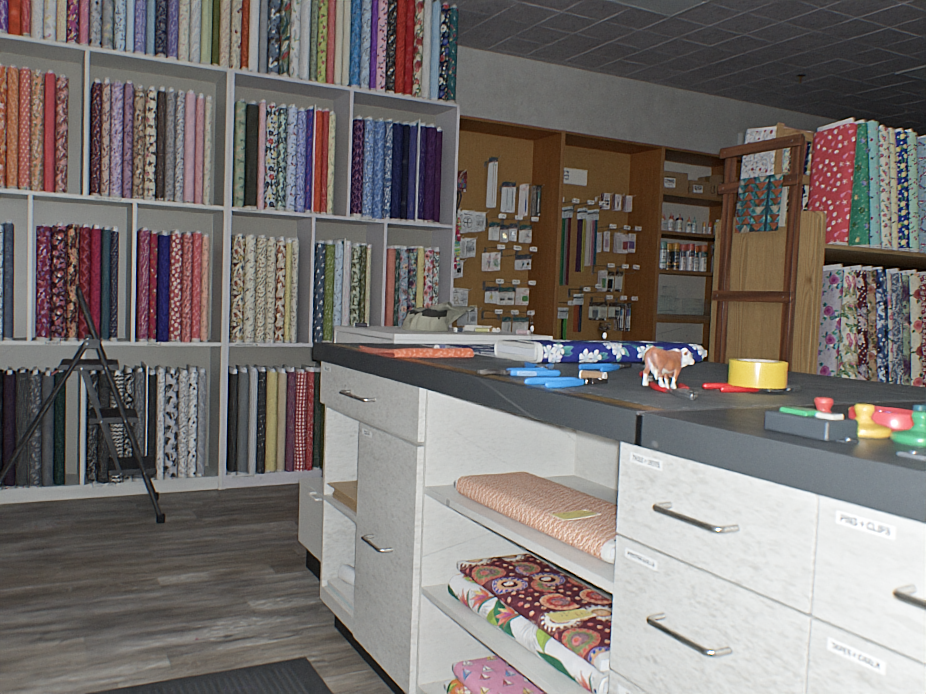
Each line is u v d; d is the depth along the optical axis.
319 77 4.603
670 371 1.546
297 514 4.059
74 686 2.234
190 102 4.297
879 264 4.194
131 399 4.264
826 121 7.569
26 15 3.923
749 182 3.807
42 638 2.528
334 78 4.660
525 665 1.603
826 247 3.597
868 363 3.798
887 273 3.920
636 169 6.219
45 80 4.006
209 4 4.304
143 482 4.316
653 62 6.045
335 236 5.006
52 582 3.005
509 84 6.031
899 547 0.894
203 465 4.477
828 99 6.892
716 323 4.028
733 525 1.095
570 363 2.163
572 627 1.567
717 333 4.022
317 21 4.567
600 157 6.156
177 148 4.283
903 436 1.015
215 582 3.074
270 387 4.598
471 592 1.858
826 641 0.975
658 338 6.586
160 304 4.294
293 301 4.642
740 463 1.067
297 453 4.695
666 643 1.220
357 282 4.773
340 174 4.823
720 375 1.961
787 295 3.627
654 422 1.214
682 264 6.309
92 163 4.113
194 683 2.258
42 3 3.964
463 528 2.061
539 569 1.898
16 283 4.243
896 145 3.879
